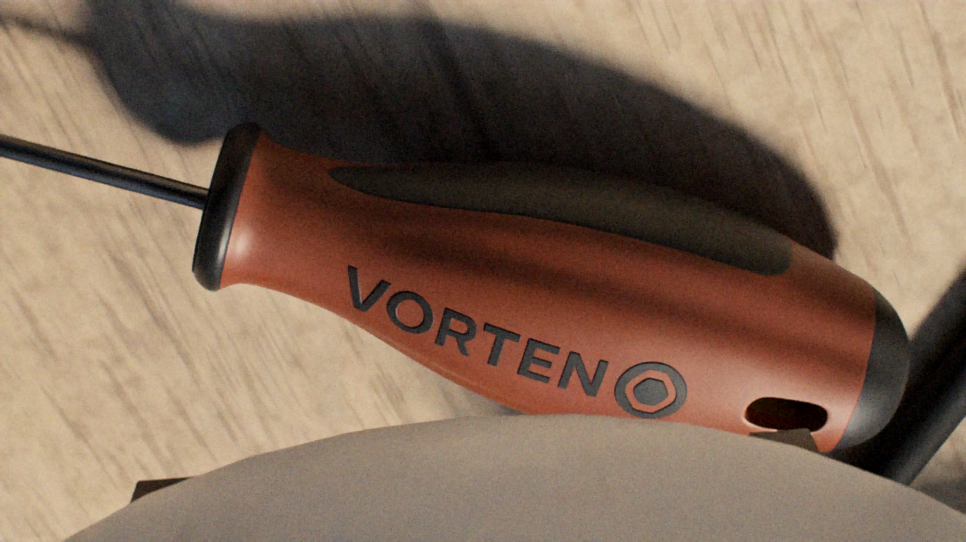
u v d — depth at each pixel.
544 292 0.194
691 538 0.086
